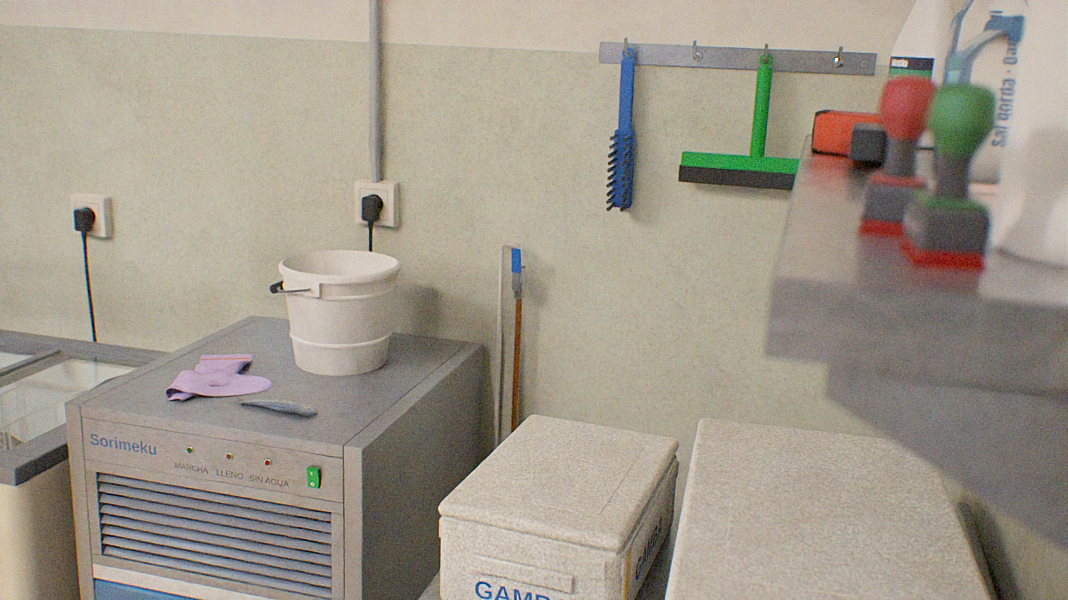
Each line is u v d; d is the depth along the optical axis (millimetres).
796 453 1266
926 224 507
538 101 1815
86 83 2063
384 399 1618
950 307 459
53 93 2090
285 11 1907
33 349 2122
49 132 2116
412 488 1639
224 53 1963
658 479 1264
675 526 1407
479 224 1902
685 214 1791
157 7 1979
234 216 2043
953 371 466
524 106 1824
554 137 1823
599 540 1101
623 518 1142
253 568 1535
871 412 485
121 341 2193
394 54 1868
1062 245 523
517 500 1175
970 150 506
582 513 1150
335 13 1881
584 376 1917
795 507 1118
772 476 1195
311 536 1492
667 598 936
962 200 515
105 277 2165
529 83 1812
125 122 2060
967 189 515
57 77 2079
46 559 1613
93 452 1560
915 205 527
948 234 506
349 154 1941
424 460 1680
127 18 2003
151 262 2124
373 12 1834
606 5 1743
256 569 1534
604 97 1781
